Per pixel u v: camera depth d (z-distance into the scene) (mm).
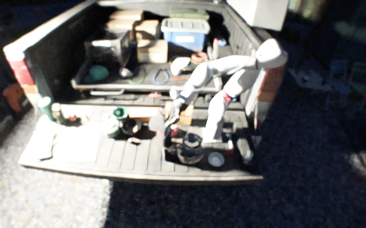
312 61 4233
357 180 1849
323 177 1900
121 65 1616
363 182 1836
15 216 1428
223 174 1068
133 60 1769
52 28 1253
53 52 1347
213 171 1077
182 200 1736
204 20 1982
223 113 1044
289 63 3959
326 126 2542
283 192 1791
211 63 836
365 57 3645
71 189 1710
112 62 1736
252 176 1061
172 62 1764
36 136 1173
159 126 962
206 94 1510
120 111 1345
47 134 1180
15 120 2300
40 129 1222
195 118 1379
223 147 1204
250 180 1060
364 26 3111
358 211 1598
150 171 1063
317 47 4232
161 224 1559
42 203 1561
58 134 1200
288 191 1797
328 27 3760
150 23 1906
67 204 1596
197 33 1743
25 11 7492
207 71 782
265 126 2491
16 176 1721
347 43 3423
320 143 2285
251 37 1281
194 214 1633
